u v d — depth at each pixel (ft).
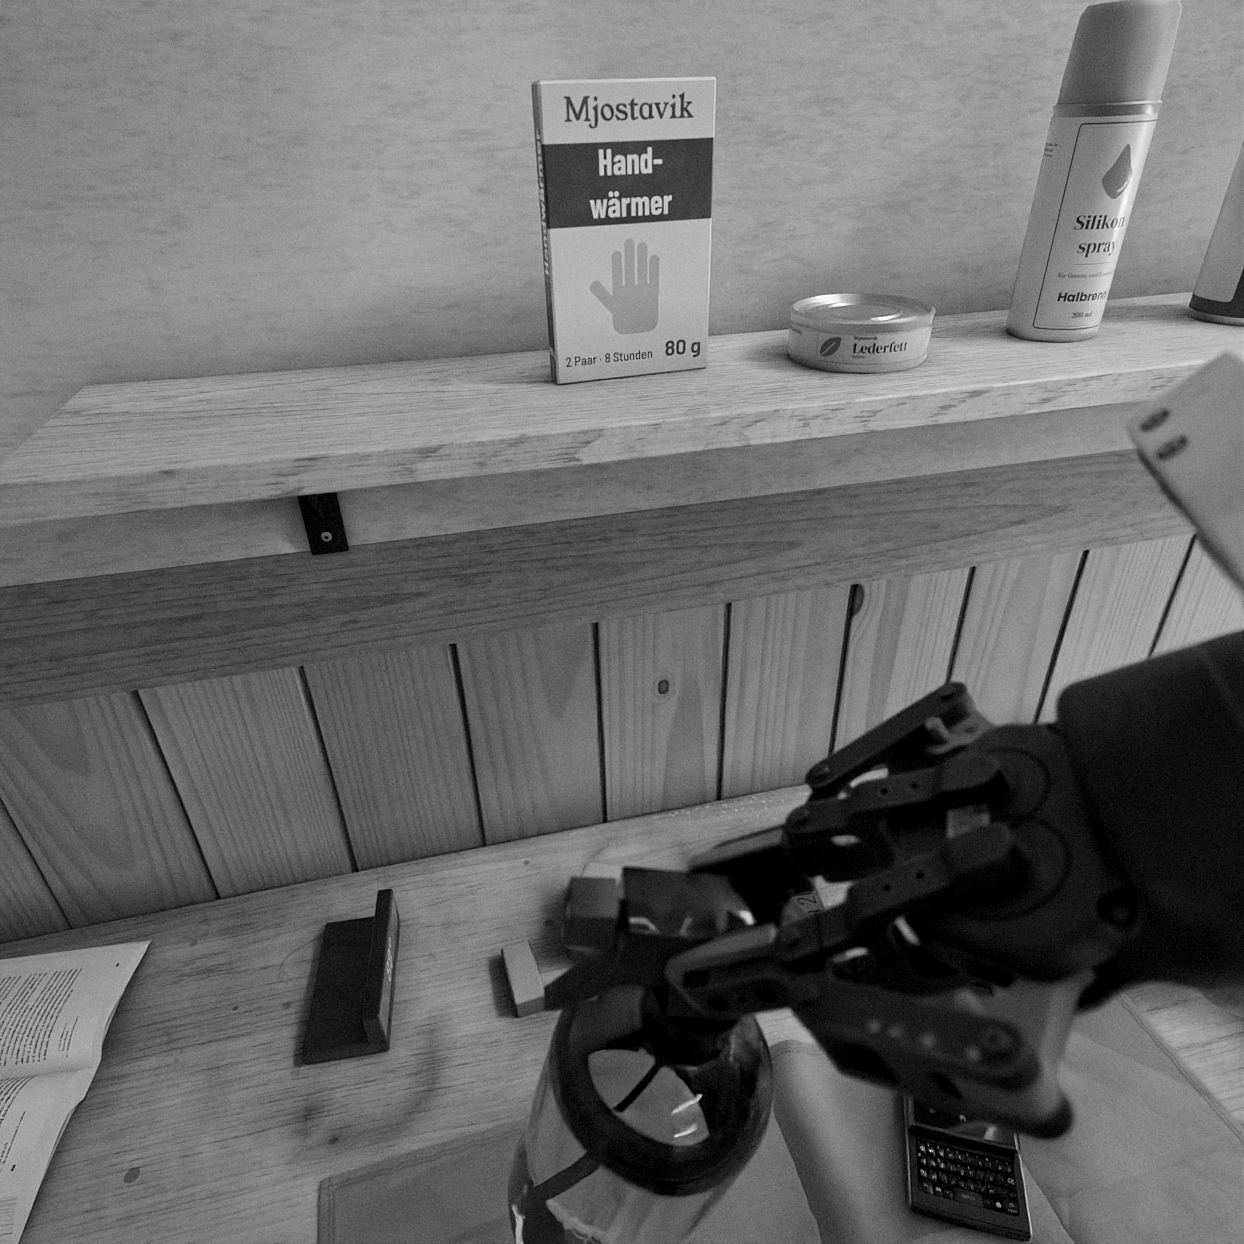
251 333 1.630
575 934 0.819
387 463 1.290
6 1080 1.824
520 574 2.031
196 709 2.008
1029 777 0.742
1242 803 0.554
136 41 1.381
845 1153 1.683
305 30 1.423
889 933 0.707
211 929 2.215
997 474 2.219
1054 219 1.607
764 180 1.712
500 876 2.339
